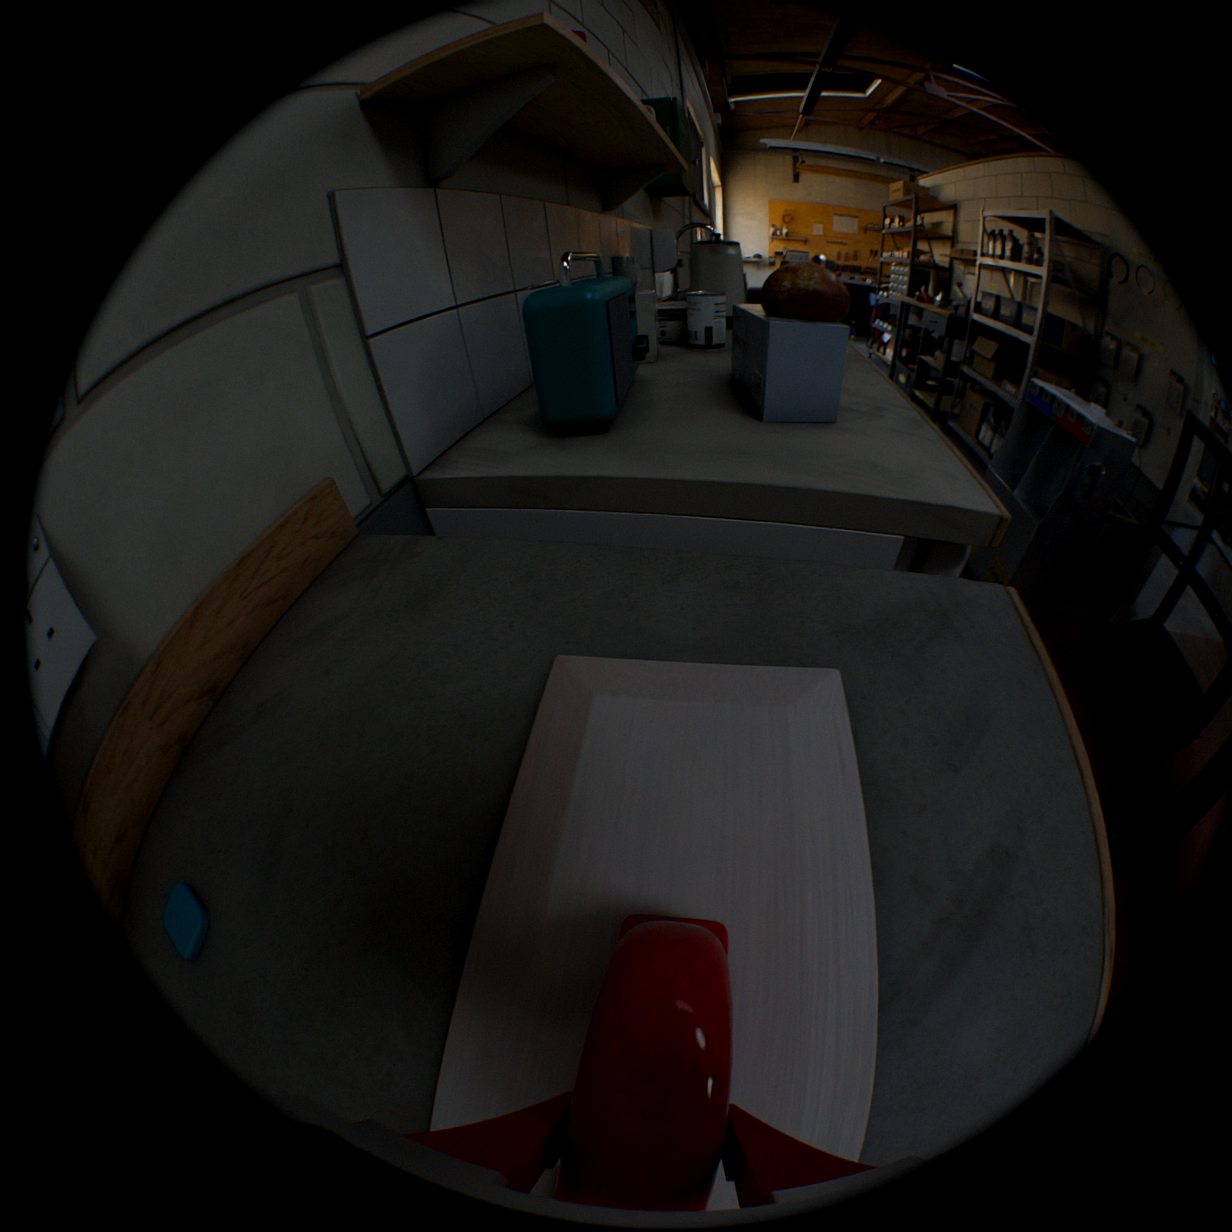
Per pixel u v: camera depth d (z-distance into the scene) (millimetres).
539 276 578
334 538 308
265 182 134
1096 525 979
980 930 105
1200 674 902
